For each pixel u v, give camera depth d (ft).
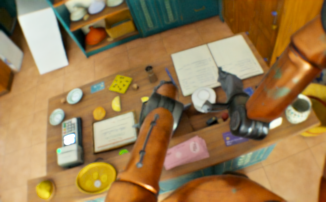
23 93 8.208
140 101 3.685
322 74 4.938
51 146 3.614
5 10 11.106
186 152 2.611
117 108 3.658
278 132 2.496
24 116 7.549
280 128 2.514
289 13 3.790
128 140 3.315
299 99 2.463
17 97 8.183
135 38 8.169
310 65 0.960
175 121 1.744
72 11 7.539
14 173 6.391
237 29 6.493
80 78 7.825
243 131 1.422
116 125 3.494
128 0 6.771
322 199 0.856
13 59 8.798
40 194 2.580
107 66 7.814
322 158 4.748
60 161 3.180
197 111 3.372
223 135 2.632
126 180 1.233
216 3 7.340
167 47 7.650
